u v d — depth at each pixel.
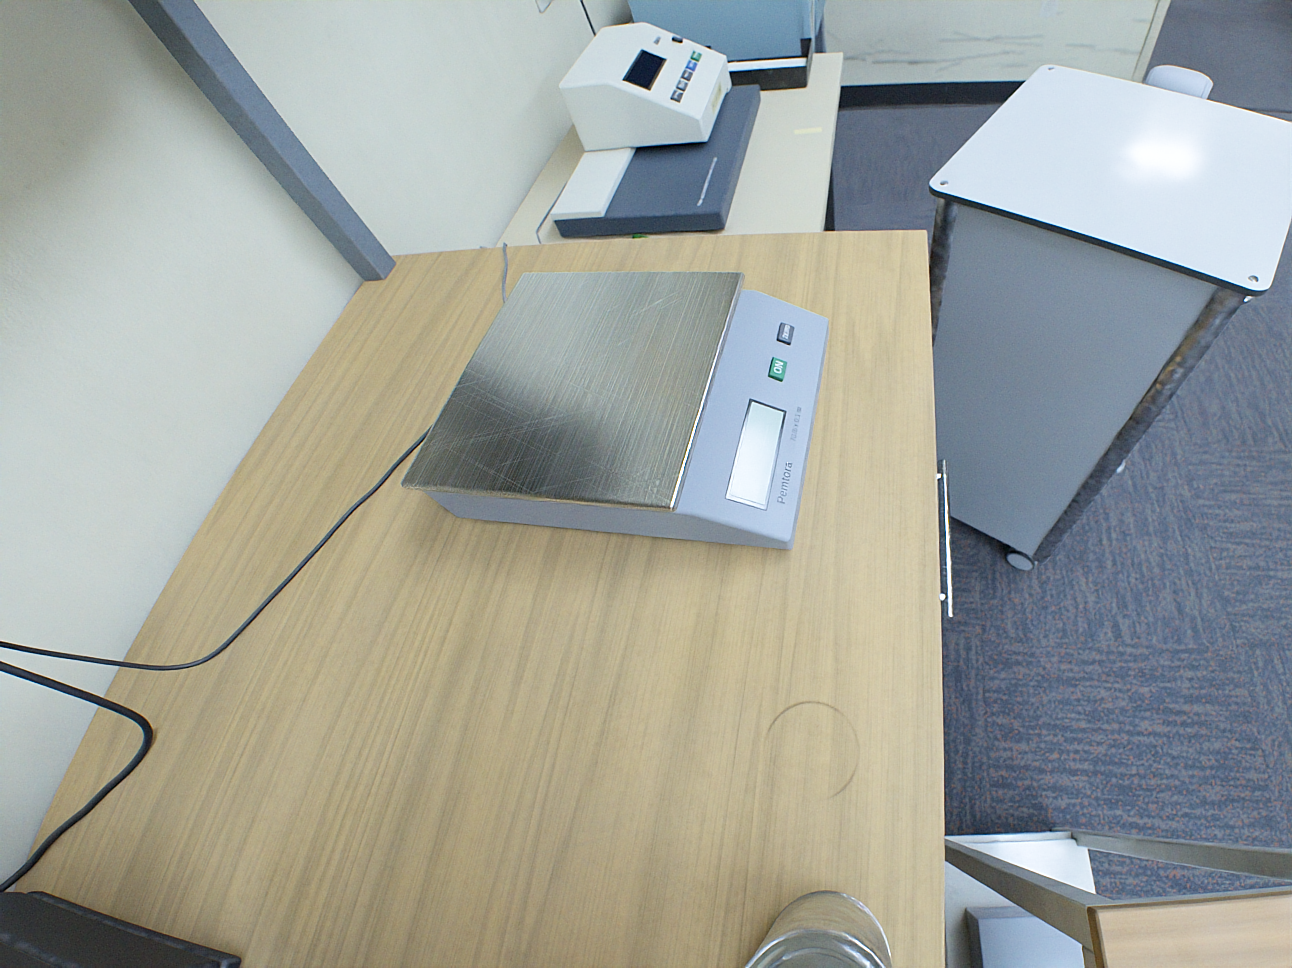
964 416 1.026
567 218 0.866
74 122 0.380
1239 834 1.033
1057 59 2.244
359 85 0.656
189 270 0.493
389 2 0.679
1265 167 0.664
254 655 0.430
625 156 0.928
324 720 0.398
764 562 0.428
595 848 0.342
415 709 0.396
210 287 0.515
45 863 0.358
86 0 0.365
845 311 0.555
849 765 0.353
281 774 0.380
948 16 2.155
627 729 0.376
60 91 0.364
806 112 1.048
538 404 0.432
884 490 0.449
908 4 2.132
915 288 0.563
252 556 0.480
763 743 0.364
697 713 0.378
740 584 0.421
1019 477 1.070
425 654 0.417
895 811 0.337
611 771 0.364
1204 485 1.410
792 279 0.587
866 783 0.347
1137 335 0.697
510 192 0.985
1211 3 2.939
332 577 0.460
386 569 0.458
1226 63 2.539
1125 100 0.768
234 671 0.425
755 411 0.441
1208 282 0.580
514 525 0.467
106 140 0.406
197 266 0.500
